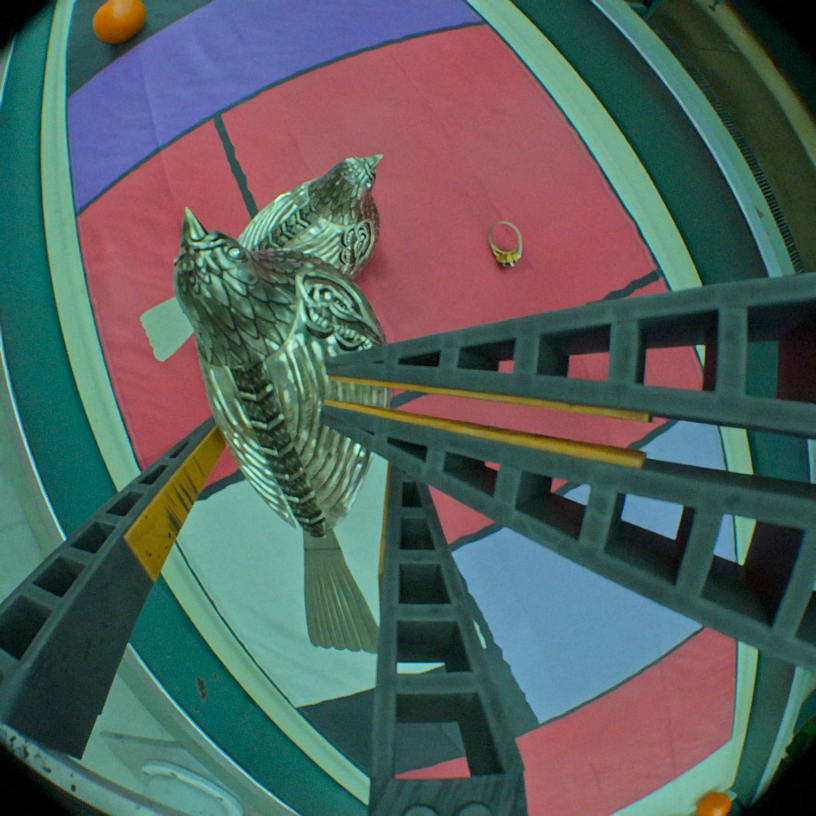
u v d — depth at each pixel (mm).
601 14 143
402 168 205
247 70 197
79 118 195
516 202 206
